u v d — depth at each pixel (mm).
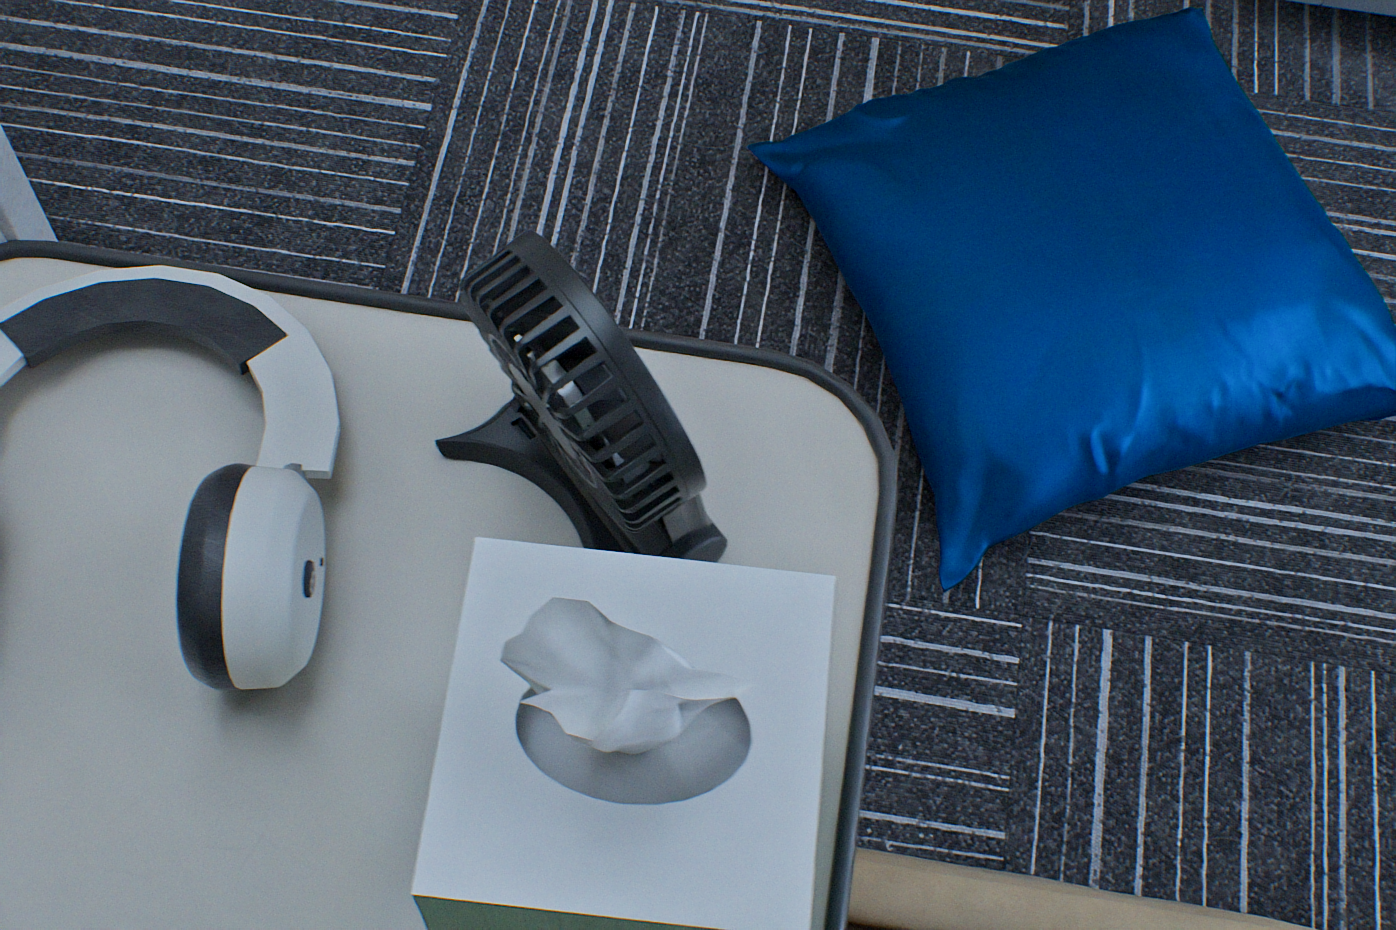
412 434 721
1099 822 1407
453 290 1619
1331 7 1818
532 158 1692
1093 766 1429
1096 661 1471
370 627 681
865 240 1541
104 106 1703
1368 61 1786
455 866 511
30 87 1711
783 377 740
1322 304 1499
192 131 1693
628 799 540
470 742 528
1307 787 1427
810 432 728
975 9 1799
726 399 734
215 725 661
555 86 1734
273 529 618
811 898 510
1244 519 1538
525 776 524
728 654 544
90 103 1704
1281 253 1502
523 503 708
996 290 1475
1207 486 1552
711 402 733
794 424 730
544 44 1758
